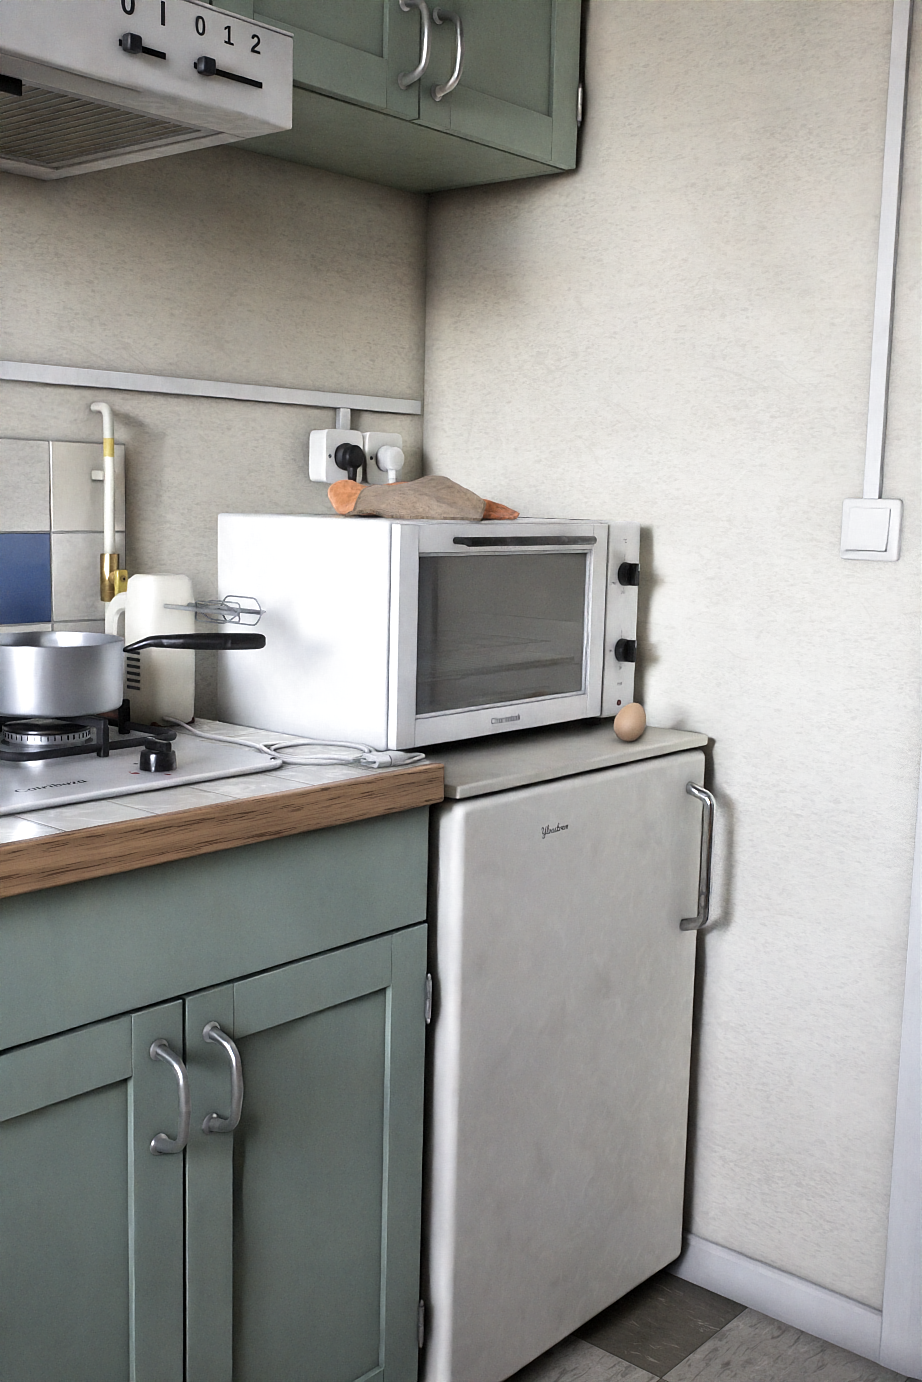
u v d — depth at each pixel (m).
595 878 1.883
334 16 1.762
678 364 2.087
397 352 2.352
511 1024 1.777
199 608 1.755
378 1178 1.660
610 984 1.938
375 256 2.291
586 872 1.866
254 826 1.418
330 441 2.183
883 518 1.892
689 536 2.100
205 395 2.049
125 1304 1.395
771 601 2.022
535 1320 1.888
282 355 2.166
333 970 1.554
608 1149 1.979
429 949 1.707
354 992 1.584
